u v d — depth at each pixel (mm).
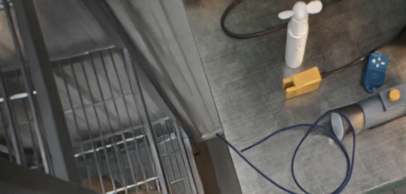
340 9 561
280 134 509
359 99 523
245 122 513
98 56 758
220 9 560
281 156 500
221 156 1447
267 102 522
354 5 562
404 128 512
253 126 512
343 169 496
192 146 1349
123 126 1145
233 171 1431
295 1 564
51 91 354
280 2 564
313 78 501
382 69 523
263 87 528
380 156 501
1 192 254
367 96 524
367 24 554
